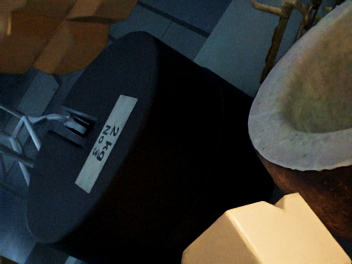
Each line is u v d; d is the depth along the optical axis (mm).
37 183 280
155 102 224
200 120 235
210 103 243
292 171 149
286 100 179
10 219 3049
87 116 268
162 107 226
